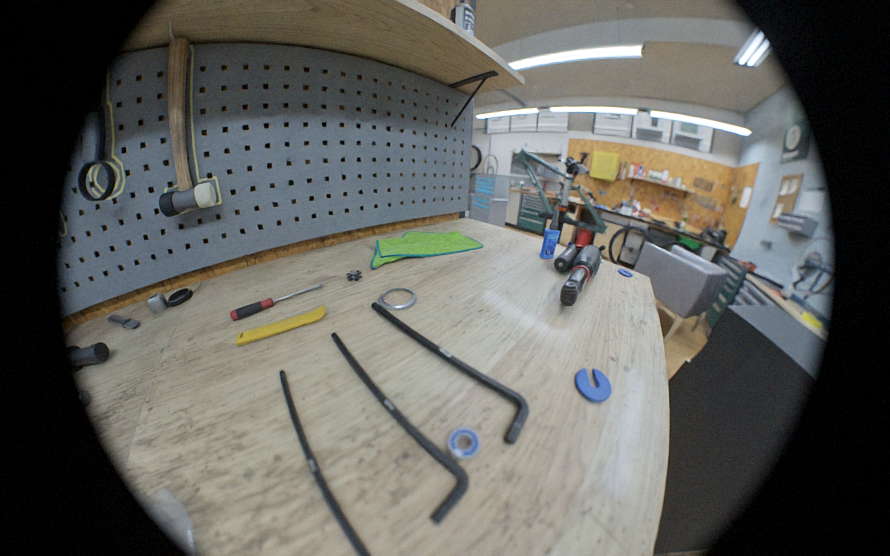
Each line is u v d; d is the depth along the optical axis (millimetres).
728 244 1321
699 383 321
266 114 231
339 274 306
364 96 338
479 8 1184
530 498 69
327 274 304
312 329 190
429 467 90
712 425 221
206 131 176
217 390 98
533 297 271
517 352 181
